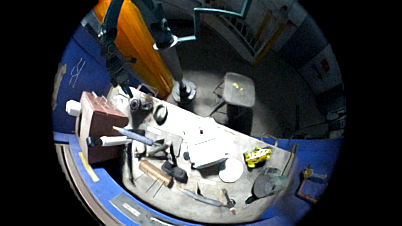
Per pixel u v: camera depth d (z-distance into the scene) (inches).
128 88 11.30
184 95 49.38
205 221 10.79
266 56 61.44
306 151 9.64
